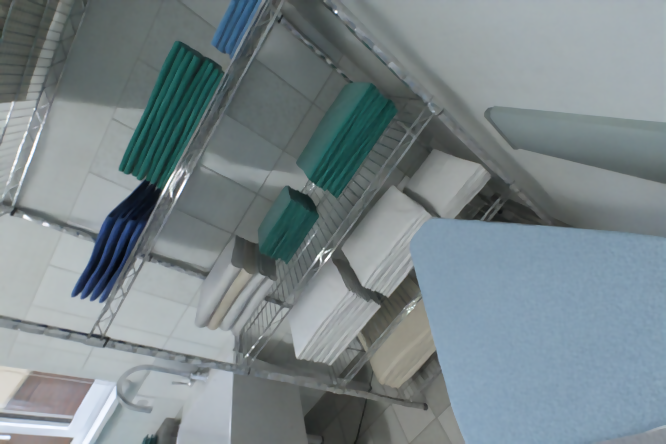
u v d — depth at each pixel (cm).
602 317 34.1
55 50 78.0
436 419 130.4
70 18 76.2
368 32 58.4
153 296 119.6
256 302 95.7
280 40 91.7
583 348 34.3
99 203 98.6
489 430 38.2
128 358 130.0
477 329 45.1
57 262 103.4
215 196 108.1
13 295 104.8
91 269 73.4
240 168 106.0
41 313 110.1
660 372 28.9
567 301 37.5
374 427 154.1
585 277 37.0
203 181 104.6
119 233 68.6
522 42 41.6
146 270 113.8
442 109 69.7
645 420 28.3
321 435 182.0
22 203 92.9
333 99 104.0
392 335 129.0
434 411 132.6
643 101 37.4
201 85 63.6
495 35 43.9
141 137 64.4
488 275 47.5
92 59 81.9
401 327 127.4
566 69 40.9
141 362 132.9
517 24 39.2
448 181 98.3
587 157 53.7
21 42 66.0
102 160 93.2
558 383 34.7
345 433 167.7
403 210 99.6
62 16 76.5
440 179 101.8
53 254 101.9
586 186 71.3
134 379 136.7
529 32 39.1
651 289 31.9
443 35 52.5
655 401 28.4
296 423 118.3
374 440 150.7
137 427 150.8
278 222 86.3
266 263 98.8
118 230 67.1
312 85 100.1
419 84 66.0
